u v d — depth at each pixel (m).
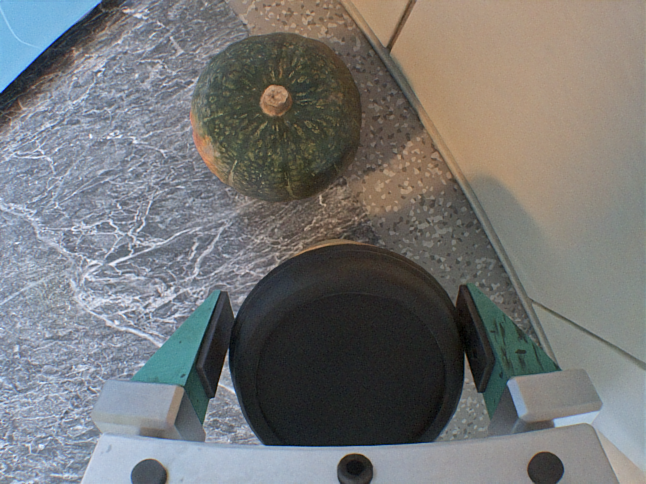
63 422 0.214
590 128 0.082
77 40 0.181
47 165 0.191
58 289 0.201
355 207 0.195
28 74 0.184
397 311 0.094
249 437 0.213
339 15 0.182
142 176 0.192
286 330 0.094
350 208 0.195
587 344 0.150
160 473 0.056
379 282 0.091
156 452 0.061
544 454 0.054
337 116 0.145
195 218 0.196
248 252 0.198
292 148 0.144
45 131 0.189
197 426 0.086
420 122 0.190
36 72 0.184
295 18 0.183
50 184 0.193
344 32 0.184
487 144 0.144
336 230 0.196
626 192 0.081
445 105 0.158
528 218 0.146
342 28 0.183
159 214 0.195
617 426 0.154
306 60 0.140
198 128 0.148
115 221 0.196
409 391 0.096
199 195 0.194
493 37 0.097
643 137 0.066
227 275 0.200
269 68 0.139
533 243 0.155
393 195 0.195
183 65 0.184
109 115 0.188
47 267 0.200
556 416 0.067
